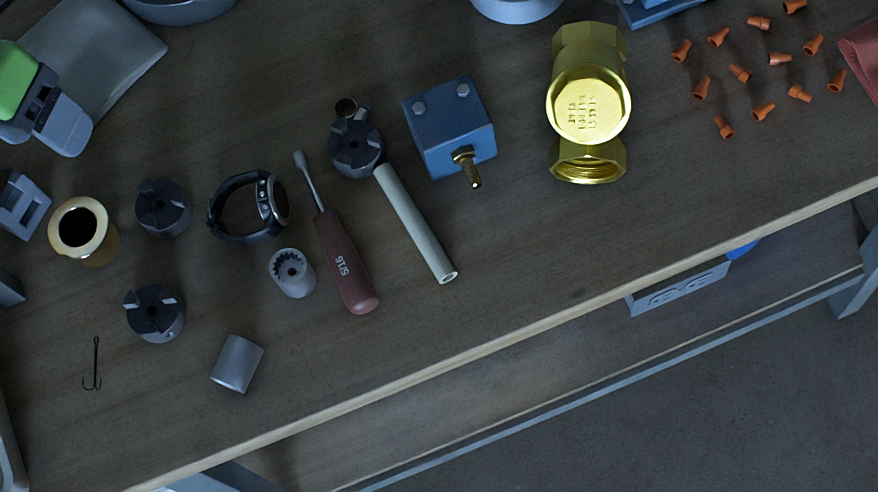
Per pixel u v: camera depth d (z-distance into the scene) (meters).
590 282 1.126
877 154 1.133
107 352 1.158
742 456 1.932
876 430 1.917
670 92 1.178
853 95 1.155
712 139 1.157
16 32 1.292
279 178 1.167
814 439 1.926
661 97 1.177
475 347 1.119
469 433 1.738
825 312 1.992
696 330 1.748
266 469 1.755
